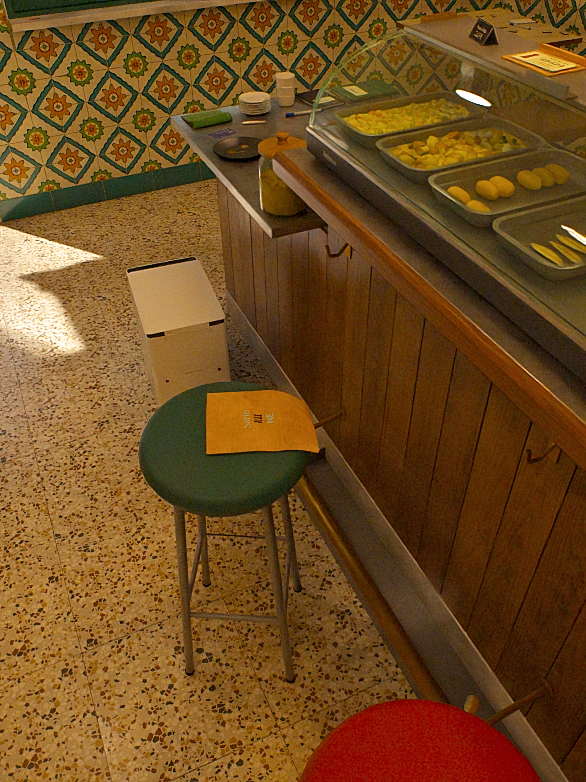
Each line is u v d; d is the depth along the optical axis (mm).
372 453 1918
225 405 1398
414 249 1248
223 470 1271
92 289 3117
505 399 1257
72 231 3528
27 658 1789
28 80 3256
